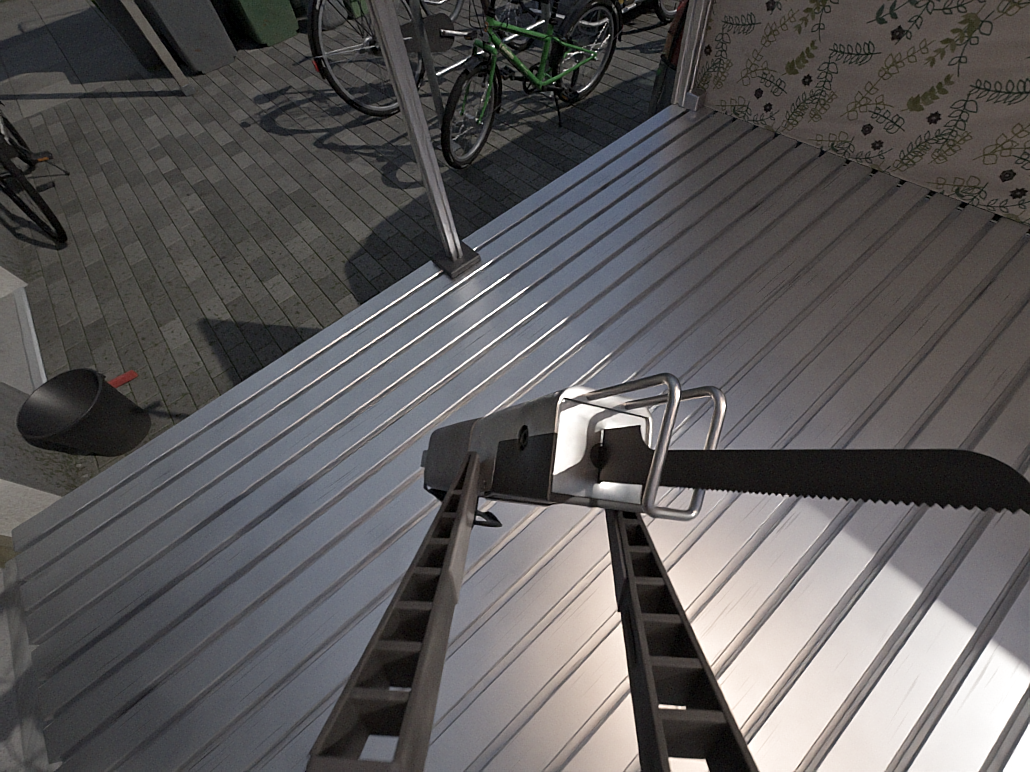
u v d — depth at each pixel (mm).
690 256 657
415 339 628
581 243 690
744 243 652
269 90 3206
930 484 62
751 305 591
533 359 586
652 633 118
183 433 588
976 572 405
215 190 2596
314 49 2394
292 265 2157
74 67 3880
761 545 437
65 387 1615
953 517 431
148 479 557
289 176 2577
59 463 1630
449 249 666
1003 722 351
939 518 432
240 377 1827
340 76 3192
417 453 533
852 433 497
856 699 376
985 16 526
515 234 719
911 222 635
